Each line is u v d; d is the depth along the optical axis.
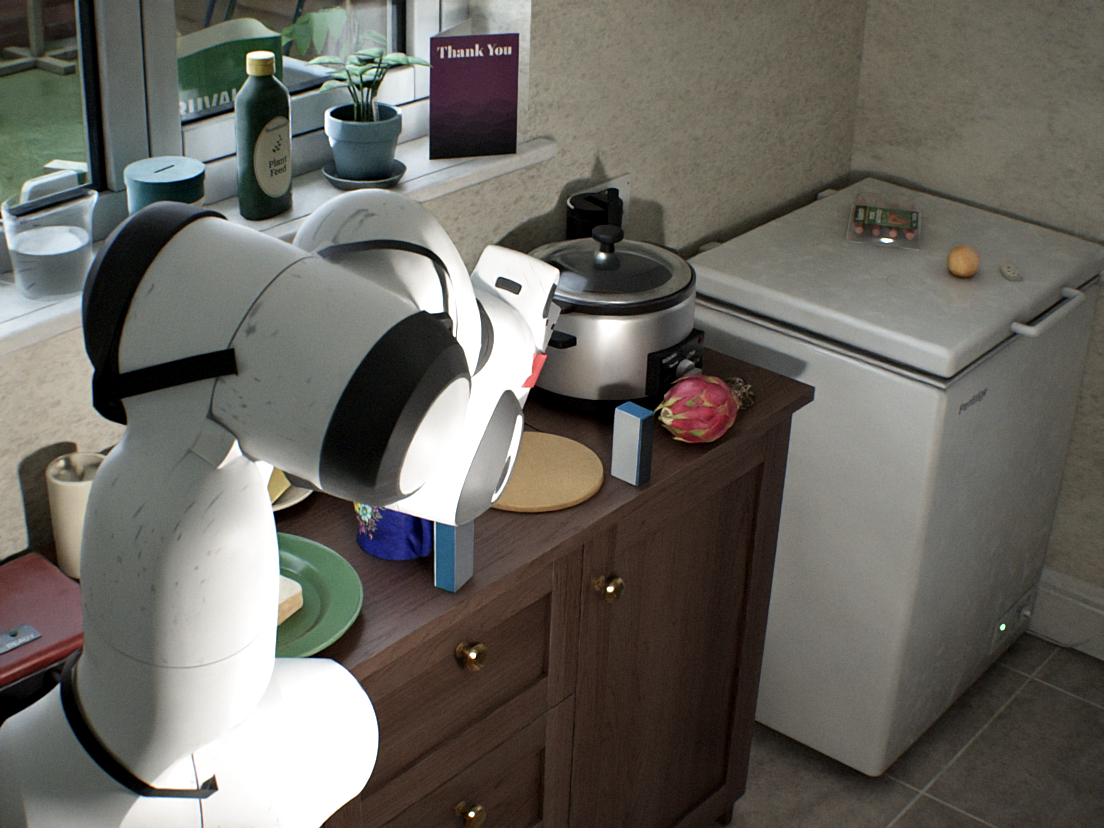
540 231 2.387
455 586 1.758
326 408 0.790
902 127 2.973
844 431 2.476
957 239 2.713
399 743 1.792
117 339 0.822
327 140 2.149
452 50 2.140
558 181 2.381
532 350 1.272
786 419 2.249
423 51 2.237
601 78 2.379
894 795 2.695
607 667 2.086
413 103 2.258
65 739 0.939
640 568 2.083
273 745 0.994
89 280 0.834
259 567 0.836
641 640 2.150
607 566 2.000
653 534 2.079
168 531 0.792
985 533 2.683
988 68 2.813
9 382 1.732
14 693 1.464
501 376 1.186
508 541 1.861
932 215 2.815
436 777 1.859
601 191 2.454
